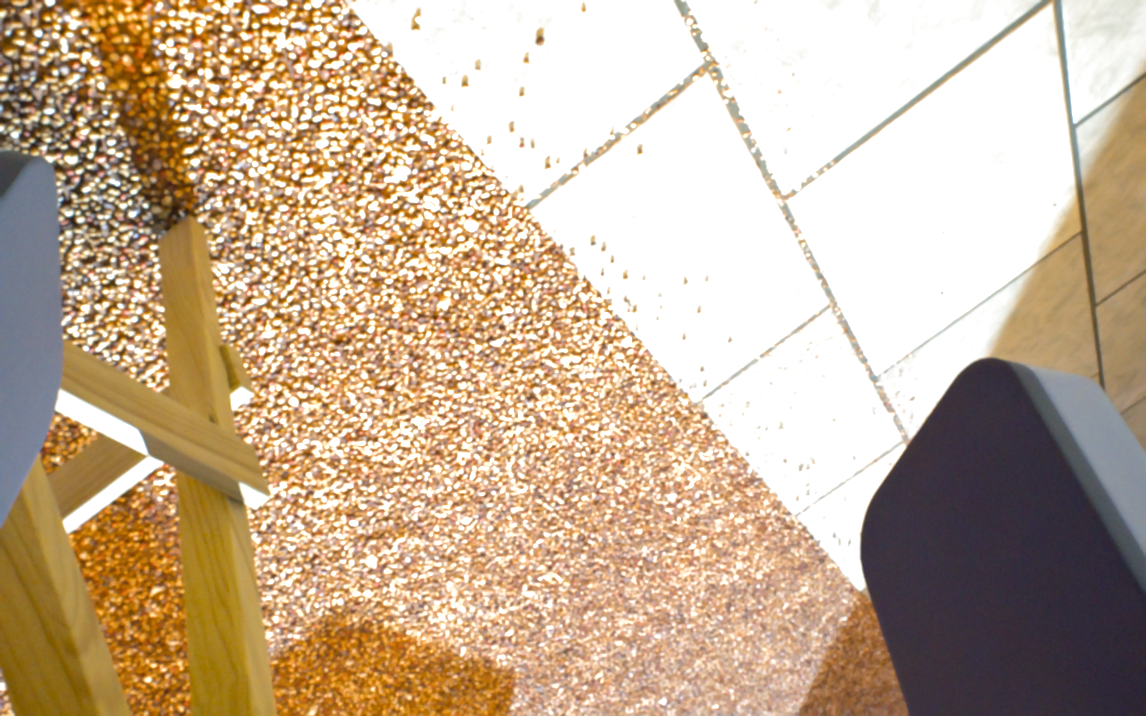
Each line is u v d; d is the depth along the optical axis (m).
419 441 1.537
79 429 1.251
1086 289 2.102
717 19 1.229
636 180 1.351
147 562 1.467
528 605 2.024
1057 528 0.062
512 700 2.298
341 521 1.582
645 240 1.438
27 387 0.064
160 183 1.070
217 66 1.014
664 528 2.054
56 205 0.063
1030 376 0.069
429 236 1.267
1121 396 2.566
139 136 1.030
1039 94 1.593
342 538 1.623
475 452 1.618
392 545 1.695
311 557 1.623
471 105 1.161
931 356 2.023
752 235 1.531
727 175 1.419
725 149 1.382
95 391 0.655
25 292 0.060
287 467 1.450
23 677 0.524
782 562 2.411
